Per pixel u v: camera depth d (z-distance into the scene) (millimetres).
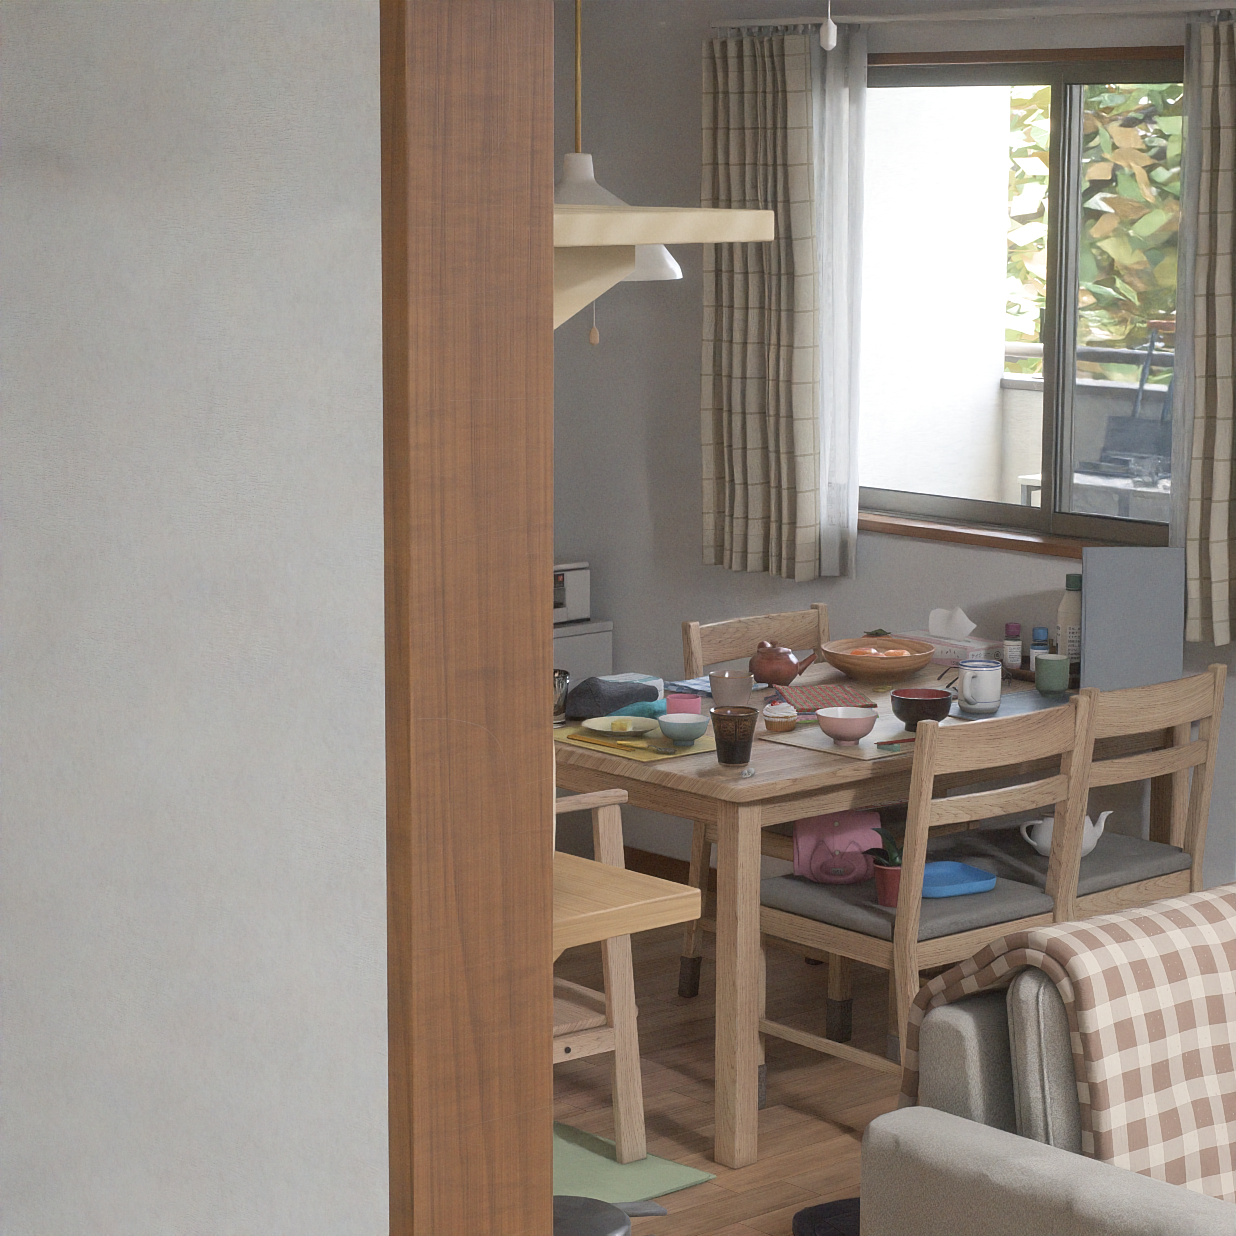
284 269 1871
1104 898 5965
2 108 2097
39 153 2067
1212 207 6137
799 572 7106
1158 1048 4058
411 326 1780
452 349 1802
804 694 6133
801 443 7059
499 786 1866
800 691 6166
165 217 1962
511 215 1820
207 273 1933
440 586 1817
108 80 1996
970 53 6733
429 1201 1867
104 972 2109
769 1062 6225
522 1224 1921
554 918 1999
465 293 1804
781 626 6783
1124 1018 4012
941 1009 4139
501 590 1849
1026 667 6597
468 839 1855
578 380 7832
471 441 1820
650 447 7653
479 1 1786
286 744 1919
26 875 2175
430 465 1802
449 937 1854
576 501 7884
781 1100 5979
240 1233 2013
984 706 6065
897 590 7069
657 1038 6389
